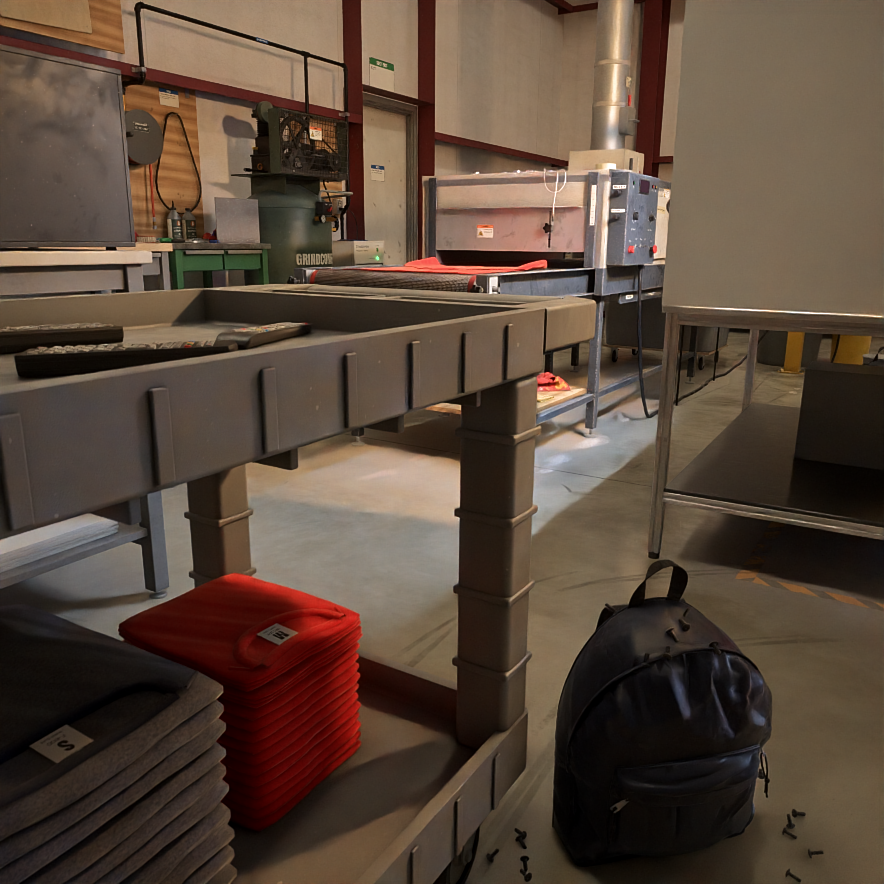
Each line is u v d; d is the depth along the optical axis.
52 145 1.670
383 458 3.438
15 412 0.426
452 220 3.867
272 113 4.838
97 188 1.772
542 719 1.573
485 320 0.858
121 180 1.820
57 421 0.448
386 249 7.173
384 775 1.065
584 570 2.289
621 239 3.472
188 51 5.015
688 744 1.112
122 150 1.811
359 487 3.033
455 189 3.831
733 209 2.042
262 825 0.957
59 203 1.701
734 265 2.070
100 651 0.830
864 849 1.244
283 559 2.345
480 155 8.237
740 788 1.143
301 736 0.997
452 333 0.803
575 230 3.546
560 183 3.545
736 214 2.041
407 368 0.742
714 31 1.976
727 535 2.574
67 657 0.816
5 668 0.809
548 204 3.596
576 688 1.173
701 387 5.114
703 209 2.079
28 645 0.842
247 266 4.896
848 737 1.526
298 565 2.303
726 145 2.018
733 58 1.968
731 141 2.010
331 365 0.647
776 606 2.074
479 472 1.007
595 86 4.517
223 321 1.277
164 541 2.065
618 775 1.118
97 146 1.757
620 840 1.137
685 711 1.106
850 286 1.945
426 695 1.214
